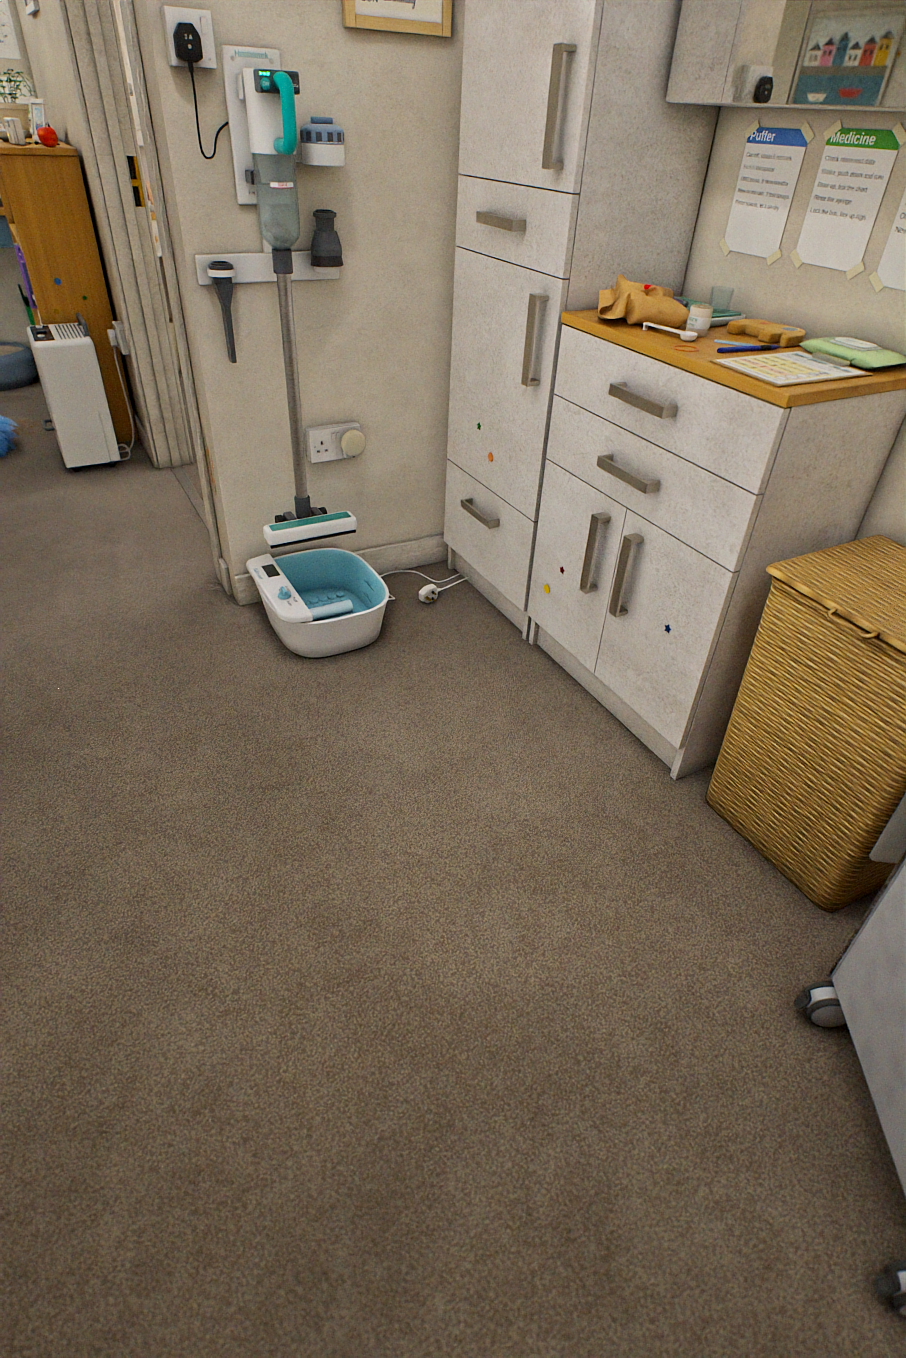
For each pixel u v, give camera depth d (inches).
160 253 140.08
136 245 99.68
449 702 74.17
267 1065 45.50
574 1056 46.74
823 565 51.53
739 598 55.71
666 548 58.91
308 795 63.40
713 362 50.92
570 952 52.54
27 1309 35.93
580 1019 48.67
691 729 63.12
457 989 49.97
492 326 71.76
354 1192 40.38
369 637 80.22
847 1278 38.28
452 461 85.90
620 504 62.45
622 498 61.96
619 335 57.27
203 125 60.94
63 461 118.17
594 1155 42.32
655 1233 39.48
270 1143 42.11
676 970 51.78
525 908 55.30
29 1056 45.33
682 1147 42.85
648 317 58.15
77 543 96.96
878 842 45.59
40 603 85.28
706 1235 39.50
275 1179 40.71
